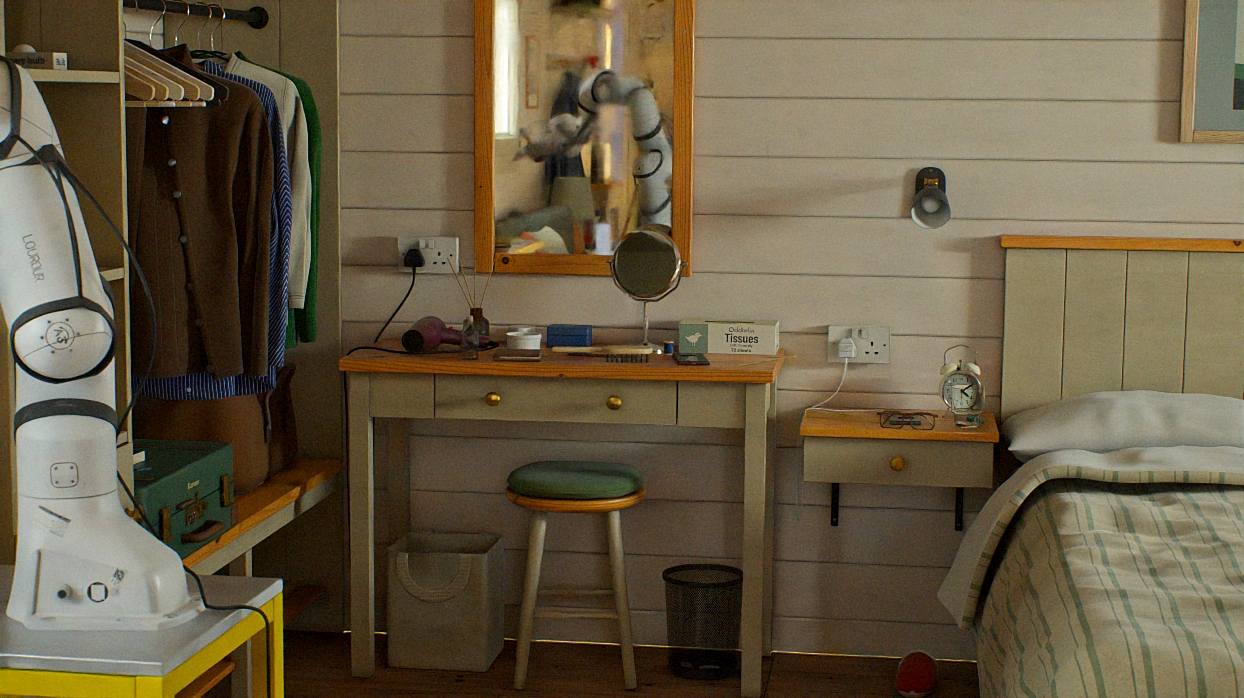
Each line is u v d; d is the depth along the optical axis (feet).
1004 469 15.745
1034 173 15.566
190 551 12.994
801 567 16.206
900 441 14.978
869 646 16.206
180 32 16.324
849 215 15.811
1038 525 12.809
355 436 15.241
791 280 15.937
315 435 16.580
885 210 15.764
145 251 14.084
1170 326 15.431
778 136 15.811
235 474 14.956
